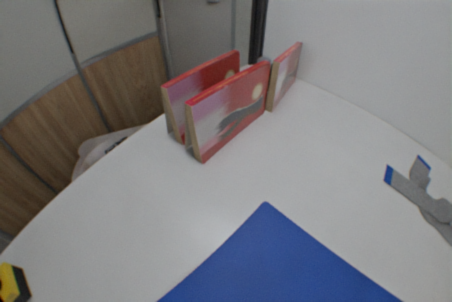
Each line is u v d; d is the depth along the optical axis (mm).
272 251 247
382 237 246
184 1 813
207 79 357
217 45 890
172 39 1079
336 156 373
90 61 795
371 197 303
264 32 565
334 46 452
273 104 445
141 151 375
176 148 382
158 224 274
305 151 382
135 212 284
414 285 170
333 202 301
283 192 318
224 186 326
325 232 265
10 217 610
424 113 356
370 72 422
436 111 322
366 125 449
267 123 438
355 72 456
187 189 320
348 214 283
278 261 236
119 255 232
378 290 183
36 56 510
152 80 1235
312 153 378
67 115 802
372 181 327
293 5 446
